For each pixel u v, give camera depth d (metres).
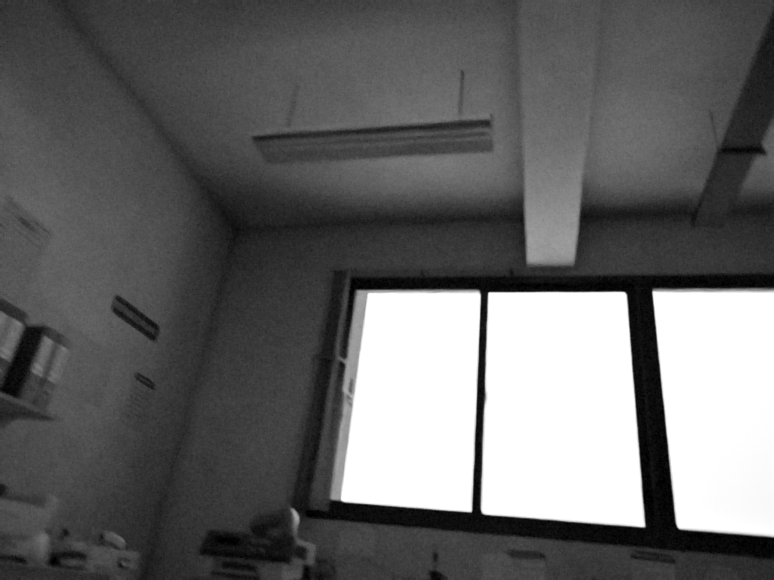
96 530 2.772
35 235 2.849
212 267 4.403
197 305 4.206
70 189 3.066
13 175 2.732
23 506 2.219
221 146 3.884
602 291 3.930
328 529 3.544
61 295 3.004
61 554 2.255
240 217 4.617
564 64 2.530
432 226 4.372
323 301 4.272
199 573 2.904
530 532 3.313
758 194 3.751
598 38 2.873
